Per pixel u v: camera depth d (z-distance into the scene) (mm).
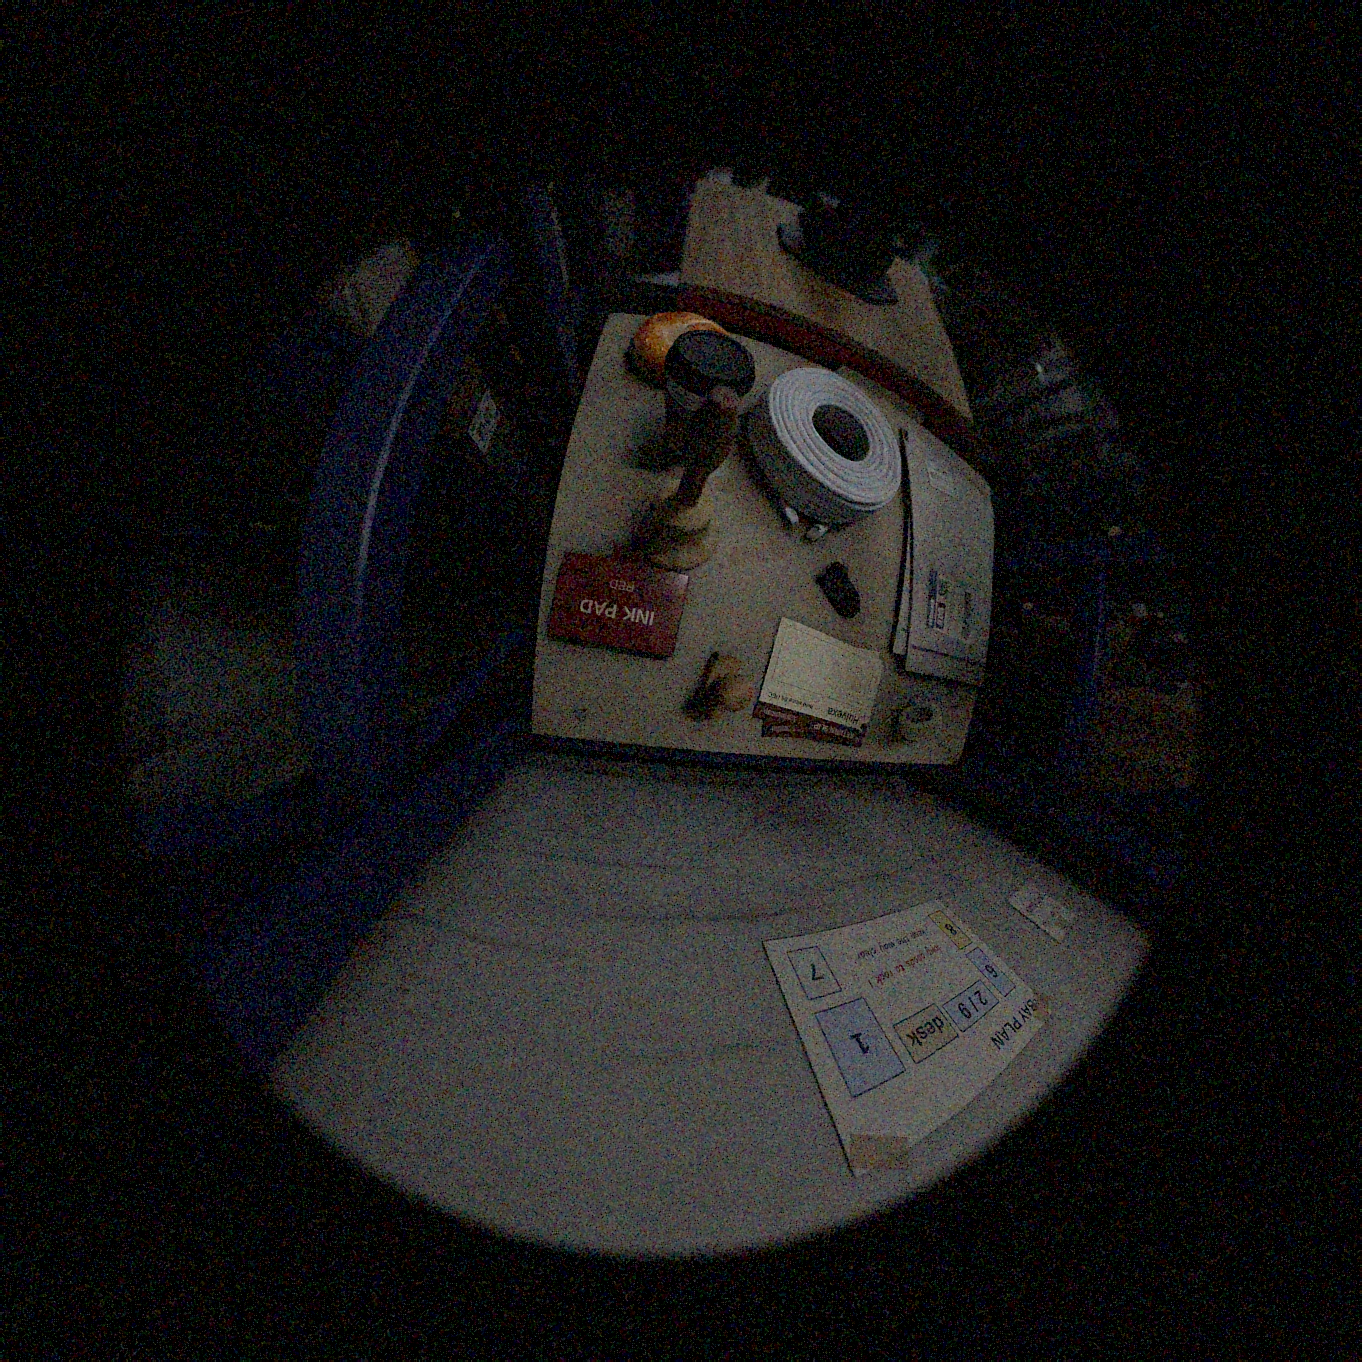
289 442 118
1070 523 436
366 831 73
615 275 286
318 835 67
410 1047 57
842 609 258
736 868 241
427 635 882
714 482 226
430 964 103
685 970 139
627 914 179
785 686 275
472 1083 54
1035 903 132
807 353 672
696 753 307
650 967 139
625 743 278
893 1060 65
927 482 220
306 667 73
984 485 236
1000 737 333
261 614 259
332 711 79
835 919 178
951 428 207
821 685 278
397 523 80
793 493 208
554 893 186
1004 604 719
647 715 272
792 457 176
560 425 257
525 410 222
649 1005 115
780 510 237
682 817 320
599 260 257
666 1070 80
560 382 159
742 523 238
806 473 182
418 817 105
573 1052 83
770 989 125
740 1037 97
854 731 297
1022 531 544
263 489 149
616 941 155
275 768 190
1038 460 388
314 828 64
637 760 471
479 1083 56
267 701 300
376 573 78
